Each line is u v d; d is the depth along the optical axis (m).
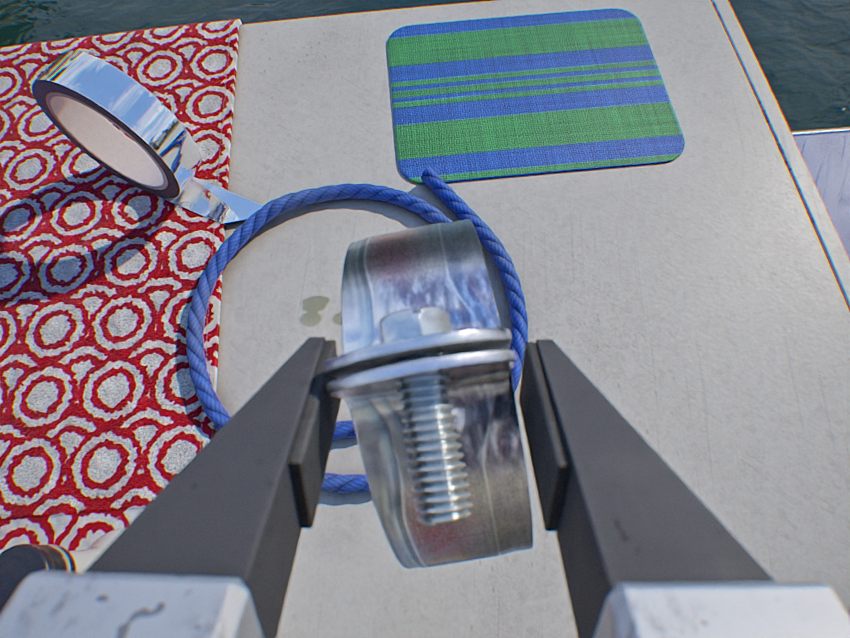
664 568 0.061
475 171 0.387
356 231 0.373
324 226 0.375
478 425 0.104
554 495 0.079
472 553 0.125
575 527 0.073
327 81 0.428
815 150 0.534
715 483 0.301
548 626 0.277
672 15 0.447
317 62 0.436
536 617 0.279
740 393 0.321
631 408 0.320
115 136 0.375
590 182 0.383
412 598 0.284
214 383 0.329
